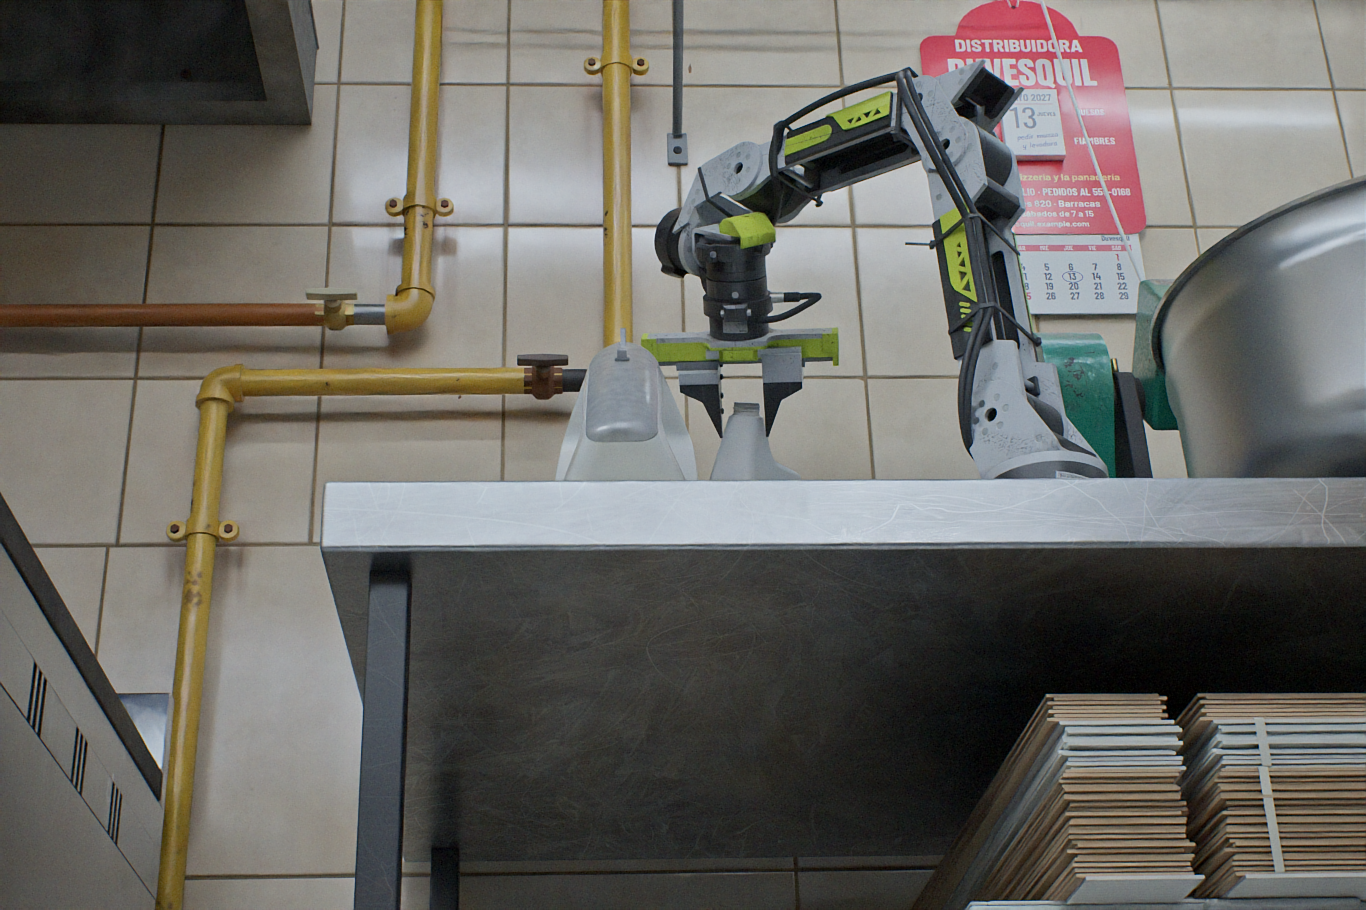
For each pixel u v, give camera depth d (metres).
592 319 2.234
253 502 2.114
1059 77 2.405
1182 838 1.263
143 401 2.163
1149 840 1.260
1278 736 1.296
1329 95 2.422
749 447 1.921
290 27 2.178
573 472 1.411
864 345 2.236
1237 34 2.459
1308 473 1.527
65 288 2.223
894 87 2.402
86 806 1.490
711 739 1.607
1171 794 1.273
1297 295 1.543
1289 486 1.316
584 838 1.845
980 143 1.667
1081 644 1.443
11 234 2.252
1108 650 1.455
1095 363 1.907
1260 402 1.549
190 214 2.274
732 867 1.957
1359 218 1.530
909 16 2.450
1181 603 1.379
